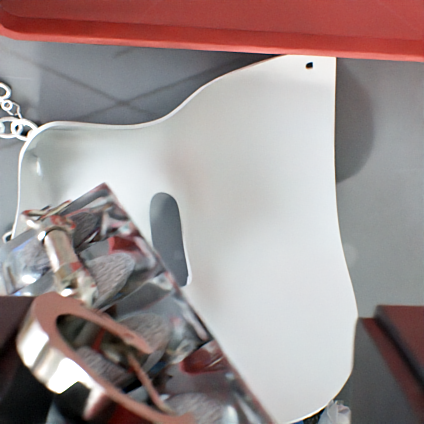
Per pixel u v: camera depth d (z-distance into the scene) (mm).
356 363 104
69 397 79
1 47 399
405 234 456
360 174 445
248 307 411
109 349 98
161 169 402
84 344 97
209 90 410
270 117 426
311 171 434
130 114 416
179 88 419
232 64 421
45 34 353
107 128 390
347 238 450
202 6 410
